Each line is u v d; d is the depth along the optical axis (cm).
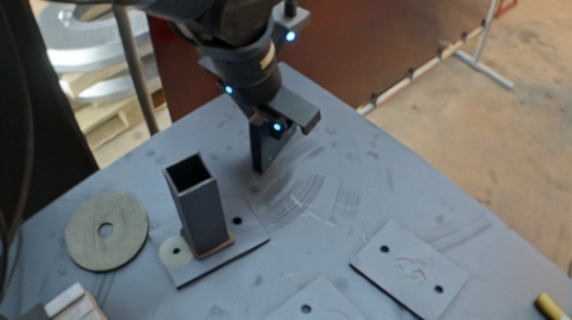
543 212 151.3
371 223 50.0
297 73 67.1
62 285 43.9
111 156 168.1
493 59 215.4
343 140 58.2
